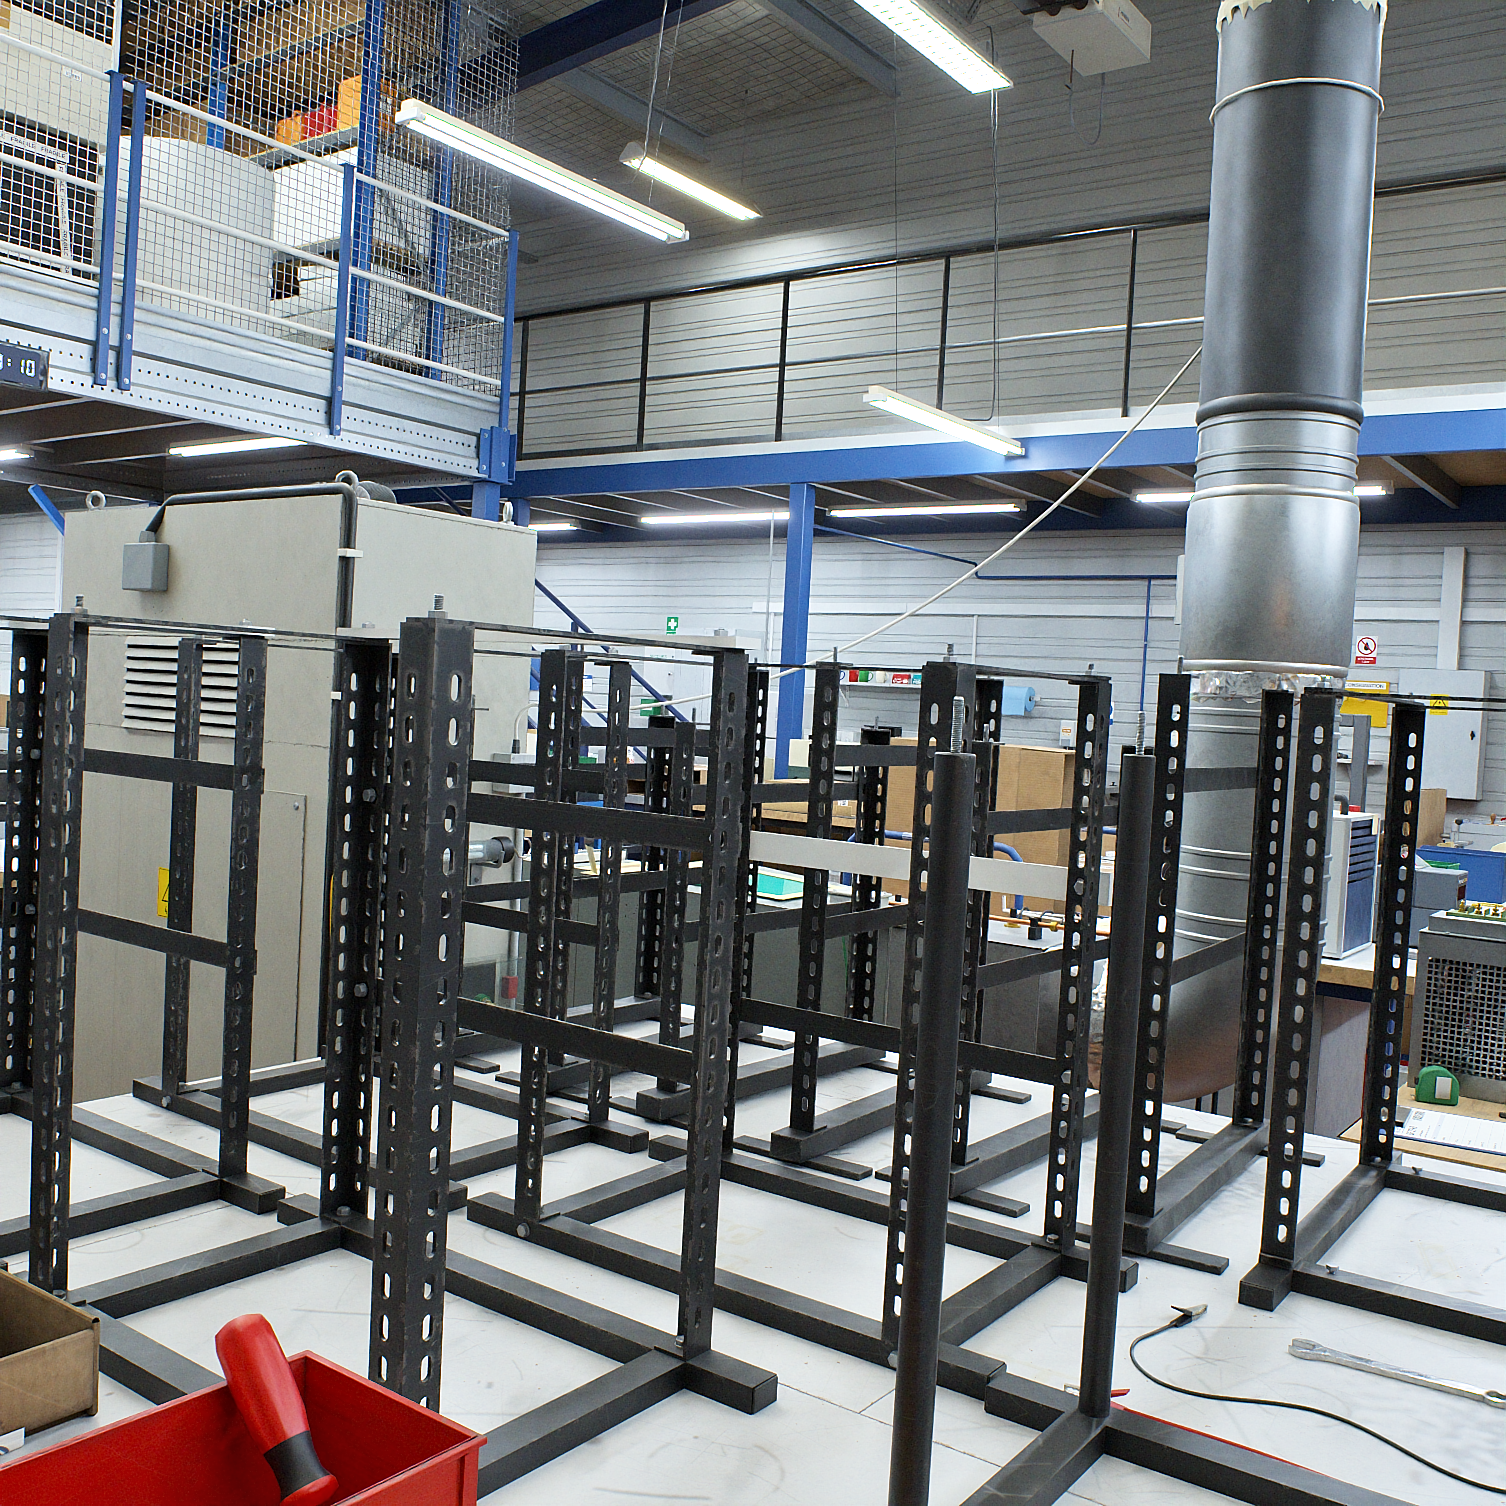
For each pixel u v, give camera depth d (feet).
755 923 6.211
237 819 4.551
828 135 39.619
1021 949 8.934
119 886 8.985
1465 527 30.332
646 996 7.508
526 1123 4.390
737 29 35.973
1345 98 8.054
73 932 3.621
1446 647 30.305
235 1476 2.556
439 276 29.448
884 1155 5.439
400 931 2.773
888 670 4.700
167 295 25.005
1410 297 23.827
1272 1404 3.557
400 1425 2.511
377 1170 2.811
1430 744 30.067
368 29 27.982
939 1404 3.484
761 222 40.923
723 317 41.693
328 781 7.815
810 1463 3.177
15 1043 5.415
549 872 4.337
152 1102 5.548
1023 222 36.231
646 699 42.654
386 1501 2.253
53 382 21.840
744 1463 3.162
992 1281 4.101
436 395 27.873
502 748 8.834
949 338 37.443
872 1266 4.341
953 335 37.375
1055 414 27.520
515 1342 3.695
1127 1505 3.065
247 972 4.617
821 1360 3.691
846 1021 4.894
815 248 39.859
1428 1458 3.320
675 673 40.751
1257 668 8.168
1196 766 8.450
